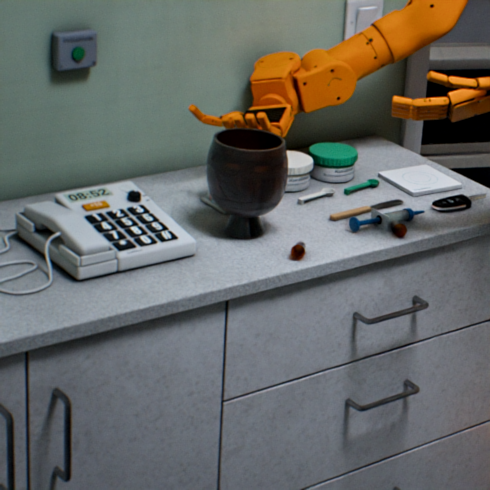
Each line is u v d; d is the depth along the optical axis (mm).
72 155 2372
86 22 2302
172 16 2407
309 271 2202
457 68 4000
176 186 2449
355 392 2386
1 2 2191
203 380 2149
